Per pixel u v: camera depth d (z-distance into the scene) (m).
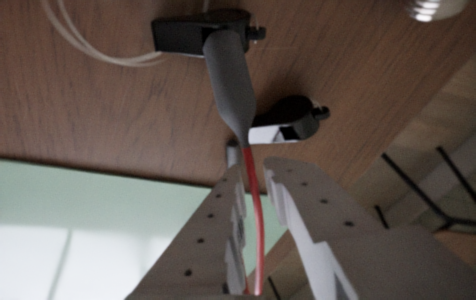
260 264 0.112
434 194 1.360
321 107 0.147
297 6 0.130
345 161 0.197
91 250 0.233
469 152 1.256
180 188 0.195
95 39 0.131
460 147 1.293
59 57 0.135
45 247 0.226
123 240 0.228
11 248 0.223
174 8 0.126
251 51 0.141
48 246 0.225
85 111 0.155
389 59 0.151
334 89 0.160
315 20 0.134
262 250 0.109
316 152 0.189
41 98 0.148
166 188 0.194
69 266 0.246
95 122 0.160
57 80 0.142
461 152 1.285
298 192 0.080
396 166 1.037
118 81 0.145
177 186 0.194
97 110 0.155
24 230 0.210
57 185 0.184
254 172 0.095
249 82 0.092
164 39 0.123
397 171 1.027
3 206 0.192
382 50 0.147
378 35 0.142
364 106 0.169
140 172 0.187
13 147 0.166
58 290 0.271
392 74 0.157
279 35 0.138
